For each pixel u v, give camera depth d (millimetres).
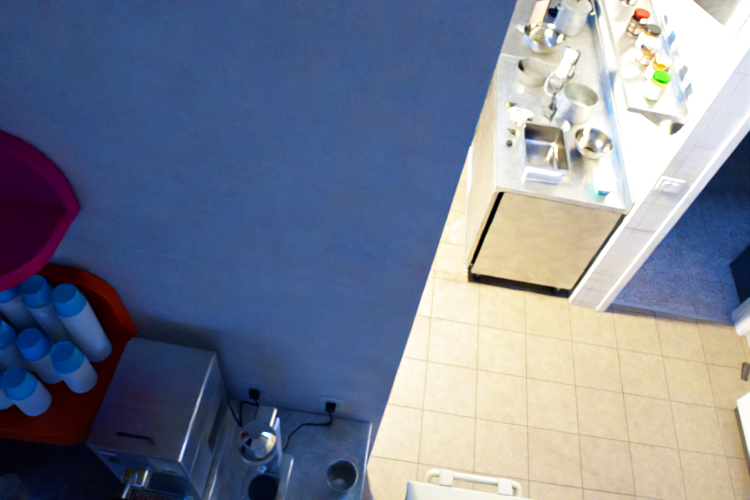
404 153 1054
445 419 3164
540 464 3078
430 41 866
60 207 1232
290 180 1147
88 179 1218
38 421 1521
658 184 2796
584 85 3409
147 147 1120
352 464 1851
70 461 1904
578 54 3144
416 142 1030
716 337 3714
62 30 924
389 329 1567
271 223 1264
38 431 1506
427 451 3047
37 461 1890
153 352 1602
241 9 860
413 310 1476
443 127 995
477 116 967
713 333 3730
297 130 1041
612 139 3343
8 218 1200
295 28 875
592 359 3502
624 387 3415
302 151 1081
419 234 1232
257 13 862
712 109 2427
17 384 1415
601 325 3658
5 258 1143
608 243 3249
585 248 3308
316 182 1143
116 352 1666
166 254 1410
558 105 3400
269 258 1370
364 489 2892
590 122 3410
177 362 1594
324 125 1024
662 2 3022
